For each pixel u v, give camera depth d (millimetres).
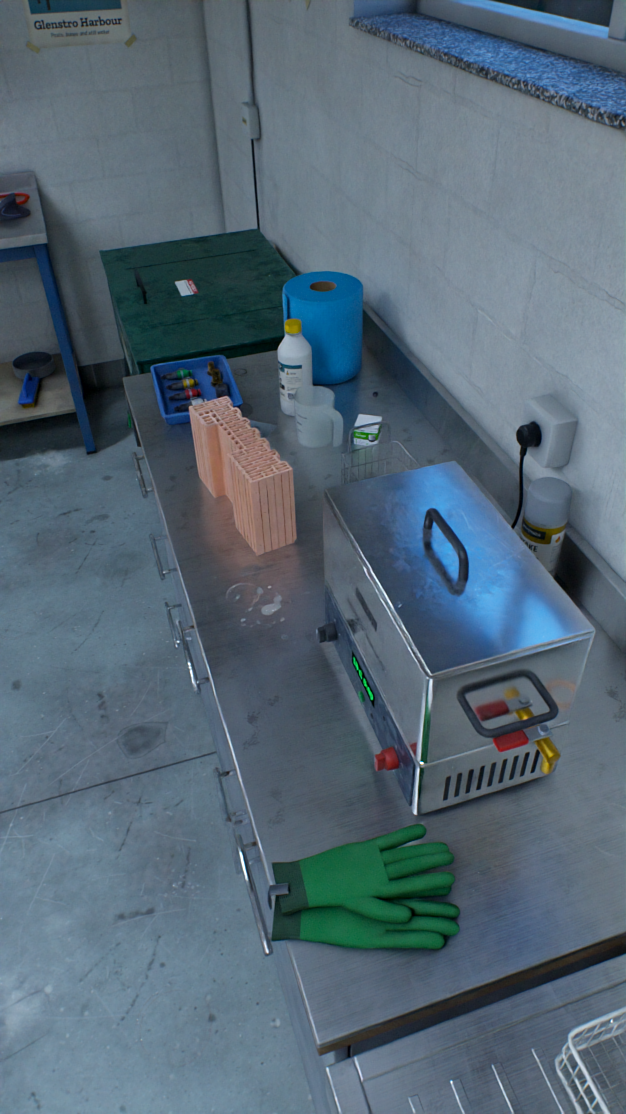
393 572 921
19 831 1989
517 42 1345
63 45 2833
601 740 1067
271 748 1076
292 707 1128
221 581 1334
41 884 1882
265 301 2195
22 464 3241
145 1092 1553
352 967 859
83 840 1964
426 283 1597
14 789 2082
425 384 1662
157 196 3246
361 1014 823
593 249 1069
